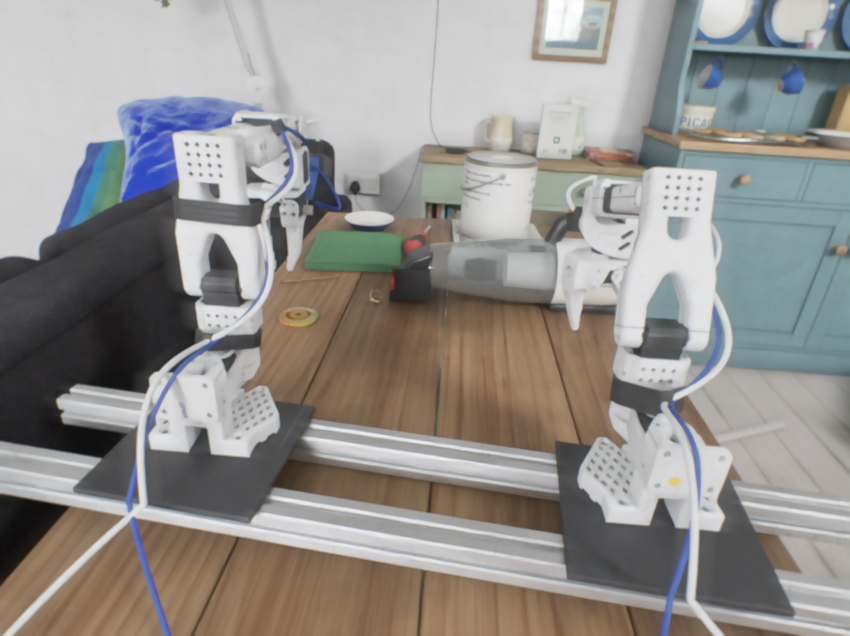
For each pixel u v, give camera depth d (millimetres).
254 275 472
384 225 1138
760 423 1901
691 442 370
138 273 748
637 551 391
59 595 378
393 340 735
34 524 567
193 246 464
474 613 381
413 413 589
